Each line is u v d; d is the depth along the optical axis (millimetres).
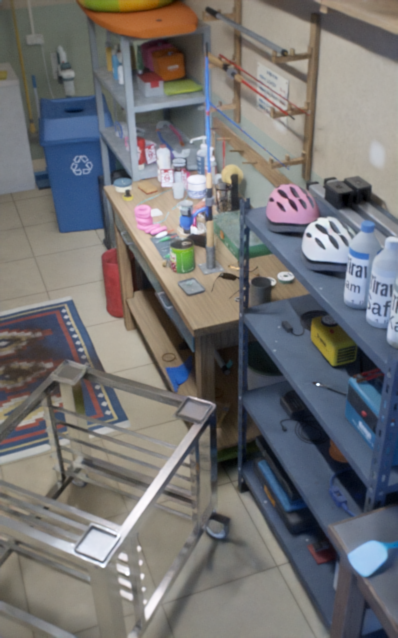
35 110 6015
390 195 2411
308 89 2732
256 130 3336
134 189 3762
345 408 2185
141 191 3739
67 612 2762
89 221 5252
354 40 2413
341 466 2585
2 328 4310
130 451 3452
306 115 2792
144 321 3946
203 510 2931
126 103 3651
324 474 2556
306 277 2105
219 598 2792
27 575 2903
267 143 3252
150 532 3059
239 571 2888
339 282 2078
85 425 3060
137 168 3848
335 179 2597
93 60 4197
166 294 3113
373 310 1869
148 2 3594
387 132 2348
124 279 4060
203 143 3785
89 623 2722
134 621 2723
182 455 2467
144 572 2898
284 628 2681
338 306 1978
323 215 2423
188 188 3647
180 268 3039
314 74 2682
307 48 2651
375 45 2306
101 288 4653
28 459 3429
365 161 2511
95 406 3714
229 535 3034
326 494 2481
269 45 2693
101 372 2840
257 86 3202
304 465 2594
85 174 5037
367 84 2397
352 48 2434
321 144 2782
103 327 4297
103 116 4393
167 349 3733
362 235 1863
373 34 2303
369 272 1894
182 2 3894
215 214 3500
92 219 5247
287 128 3029
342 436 2138
